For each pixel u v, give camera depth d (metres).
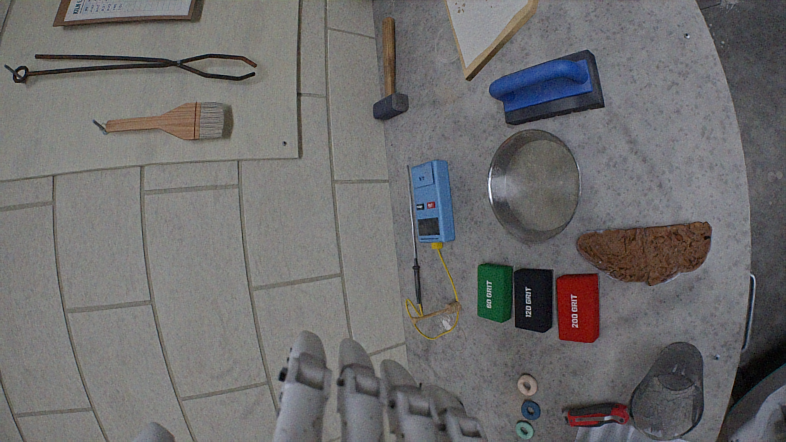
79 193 0.356
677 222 0.261
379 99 0.741
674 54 0.228
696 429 0.213
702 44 0.195
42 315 0.290
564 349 0.397
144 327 0.421
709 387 0.211
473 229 0.536
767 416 0.320
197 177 0.500
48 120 0.297
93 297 0.364
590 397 0.354
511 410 0.478
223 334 0.511
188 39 0.462
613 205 0.331
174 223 0.472
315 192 0.639
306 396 0.080
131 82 0.400
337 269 0.659
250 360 0.535
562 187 0.379
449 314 0.604
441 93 0.566
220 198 0.526
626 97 0.294
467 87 0.511
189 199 0.491
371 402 0.090
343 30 0.691
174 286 0.465
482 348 0.535
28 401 0.237
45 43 0.268
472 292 0.549
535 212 0.418
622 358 0.319
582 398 0.365
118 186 0.407
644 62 0.263
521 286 0.429
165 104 0.446
